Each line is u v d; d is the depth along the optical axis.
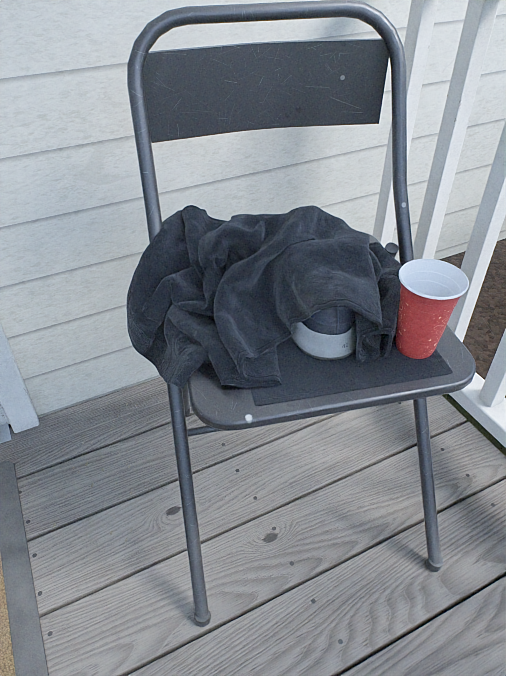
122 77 0.884
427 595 0.924
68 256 1.028
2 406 1.163
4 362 1.067
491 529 1.016
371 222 1.341
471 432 1.188
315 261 0.671
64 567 0.961
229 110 0.813
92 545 0.992
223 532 1.020
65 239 1.005
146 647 0.863
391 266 0.837
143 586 0.936
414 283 0.684
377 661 0.848
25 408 1.157
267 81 0.802
